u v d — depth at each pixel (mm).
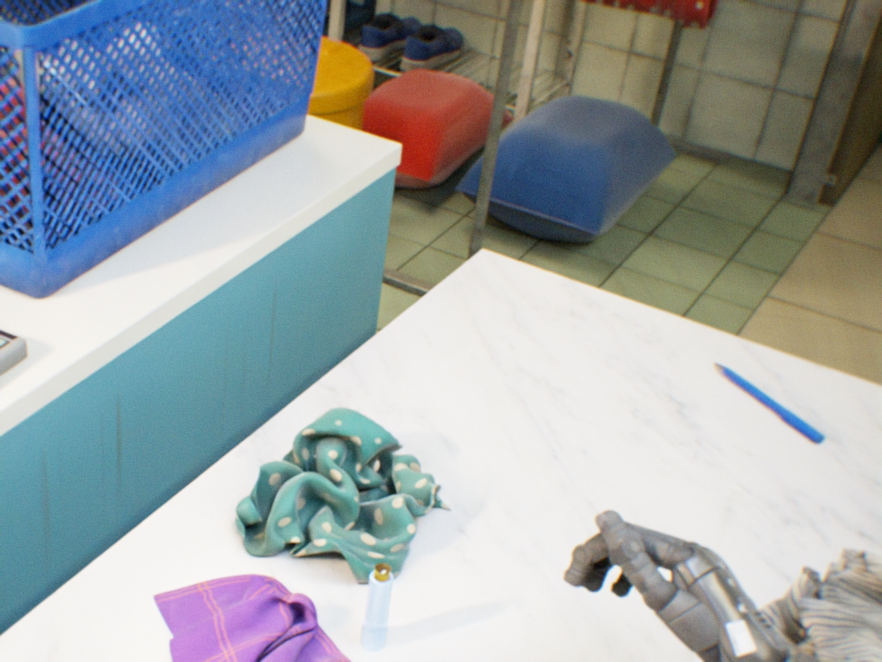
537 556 1126
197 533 1121
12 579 1168
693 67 3648
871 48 3251
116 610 1042
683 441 1275
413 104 3335
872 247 3305
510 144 3143
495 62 3886
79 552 1247
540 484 1207
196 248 1297
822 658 990
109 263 1262
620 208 3159
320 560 1104
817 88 3505
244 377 1403
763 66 3550
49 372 1110
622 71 3758
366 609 1008
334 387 1311
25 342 1111
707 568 867
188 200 1351
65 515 1203
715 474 1236
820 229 3368
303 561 1102
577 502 1189
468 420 1280
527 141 3131
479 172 3154
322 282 1480
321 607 1059
